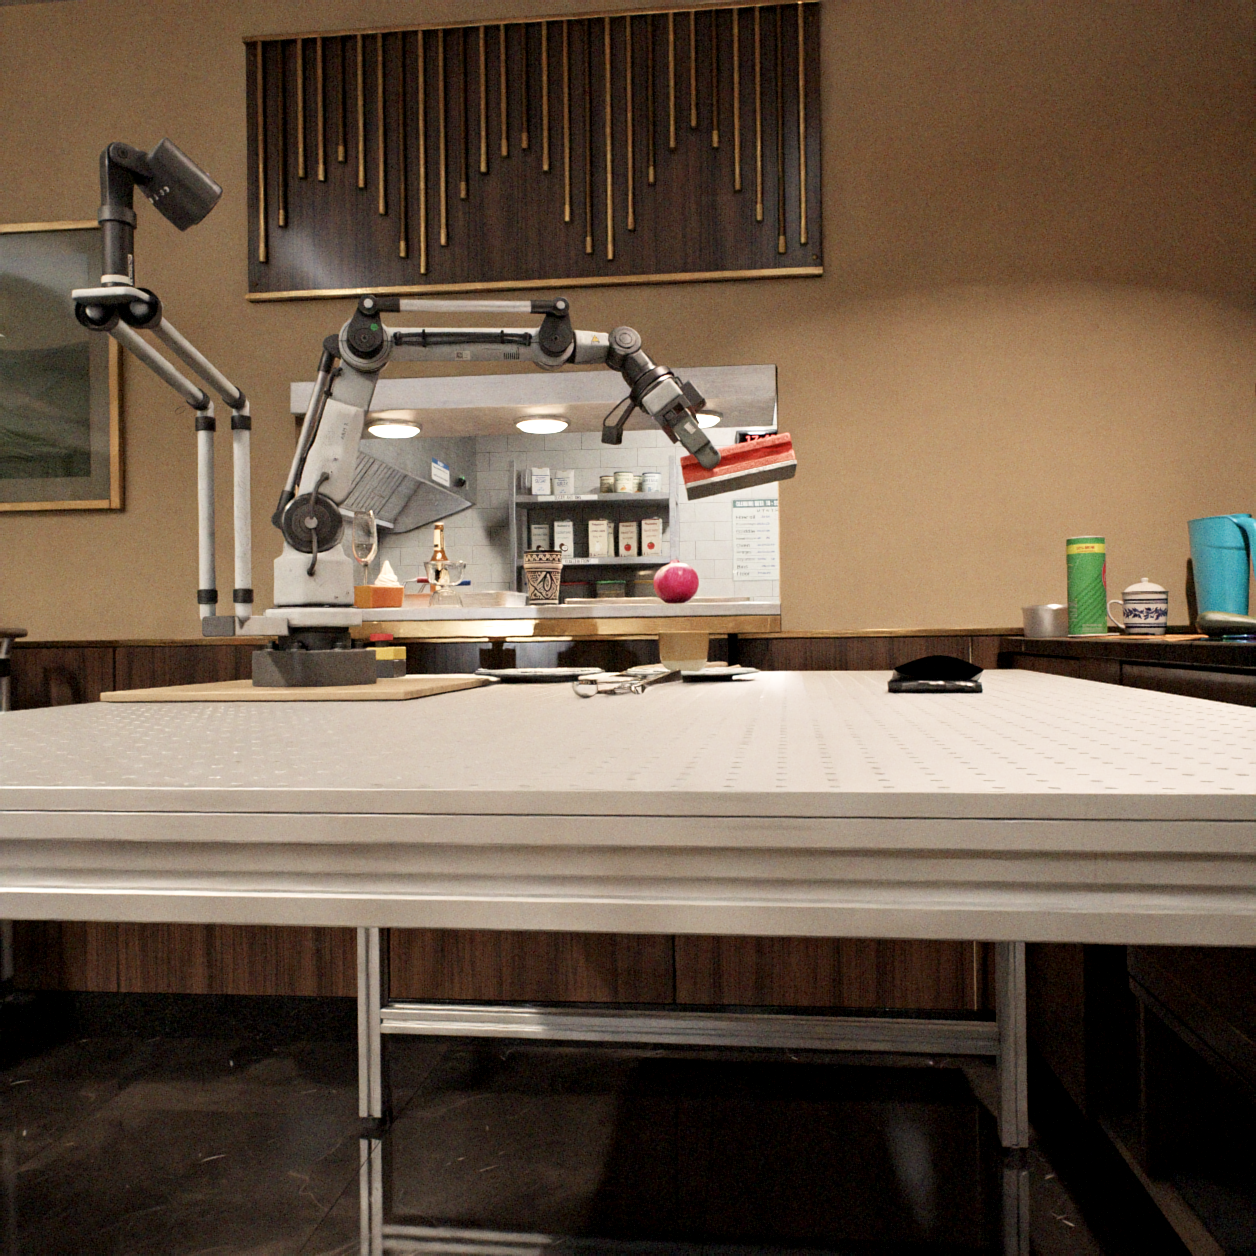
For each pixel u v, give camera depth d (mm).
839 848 529
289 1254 1702
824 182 2497
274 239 2609
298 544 1466
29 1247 1731
